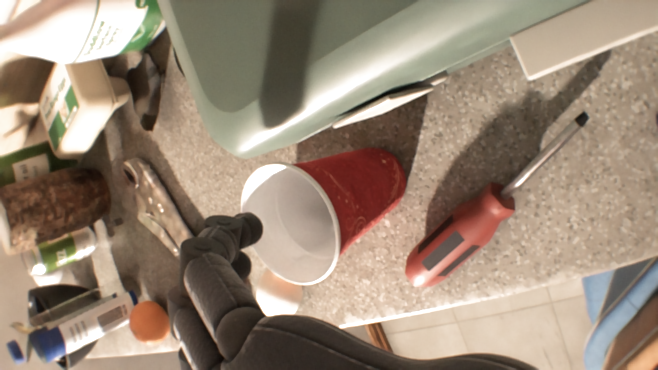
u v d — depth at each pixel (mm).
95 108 544
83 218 657
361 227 342
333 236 381
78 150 618
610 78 282
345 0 187
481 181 359
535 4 155
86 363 1002
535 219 341
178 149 558
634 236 299
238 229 212
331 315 488
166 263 643
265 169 330
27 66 594
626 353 633
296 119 227
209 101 248
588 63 288
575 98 301
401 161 394
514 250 358
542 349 1342
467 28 169
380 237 427
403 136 386
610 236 310
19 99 677
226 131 250
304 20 201
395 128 389
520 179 322
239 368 143
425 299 417
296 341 138
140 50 554
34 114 772
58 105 575
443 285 403
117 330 817
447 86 353
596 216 313
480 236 344
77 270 854
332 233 384
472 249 355
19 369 878
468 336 1483
